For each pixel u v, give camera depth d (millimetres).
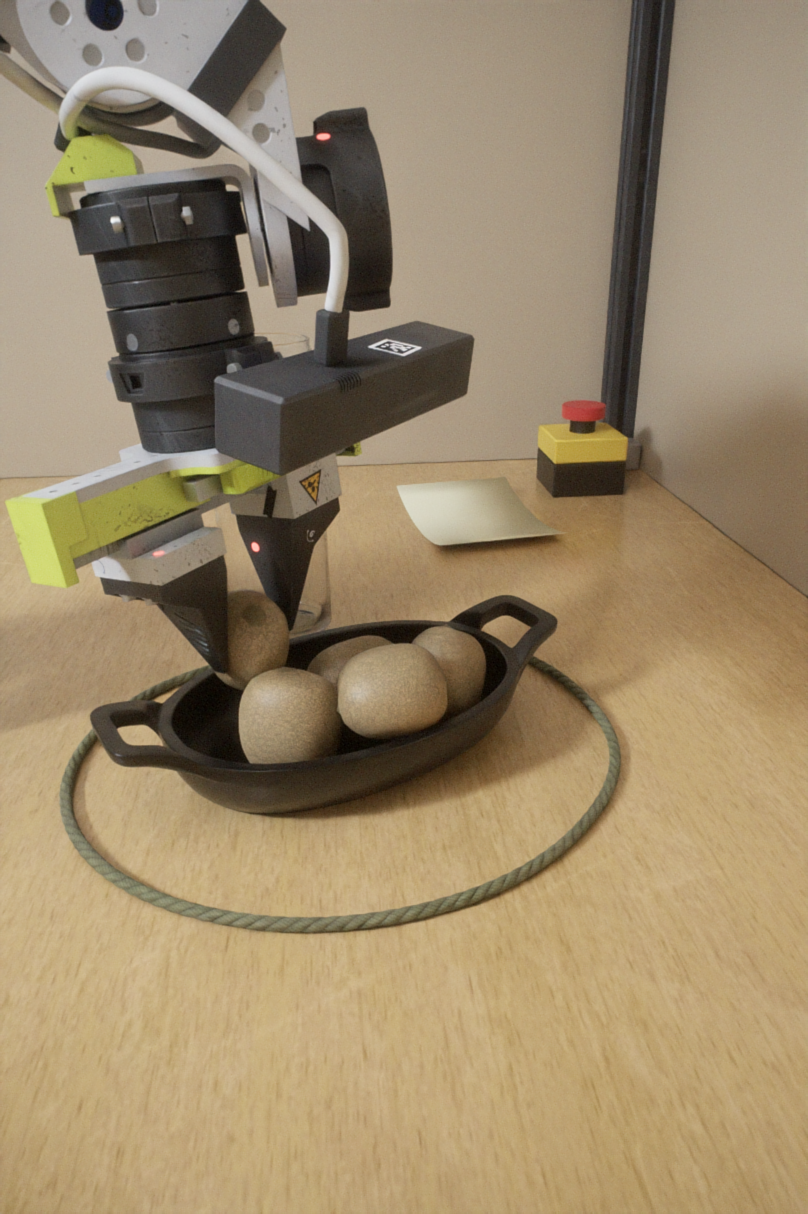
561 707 466
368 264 343
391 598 602
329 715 386
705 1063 270
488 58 787
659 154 806
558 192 838
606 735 433
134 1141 250
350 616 576
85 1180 240
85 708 471
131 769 418
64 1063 273
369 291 360
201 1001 294
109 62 293
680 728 446
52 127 775
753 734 440
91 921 328
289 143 312
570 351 901
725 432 704
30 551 320
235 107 305
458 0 767
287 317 859
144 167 795
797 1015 286
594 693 479
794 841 365
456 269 857
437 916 328
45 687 493
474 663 420
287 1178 240
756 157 634
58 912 332
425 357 331
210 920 324
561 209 844
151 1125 254
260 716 382
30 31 285
